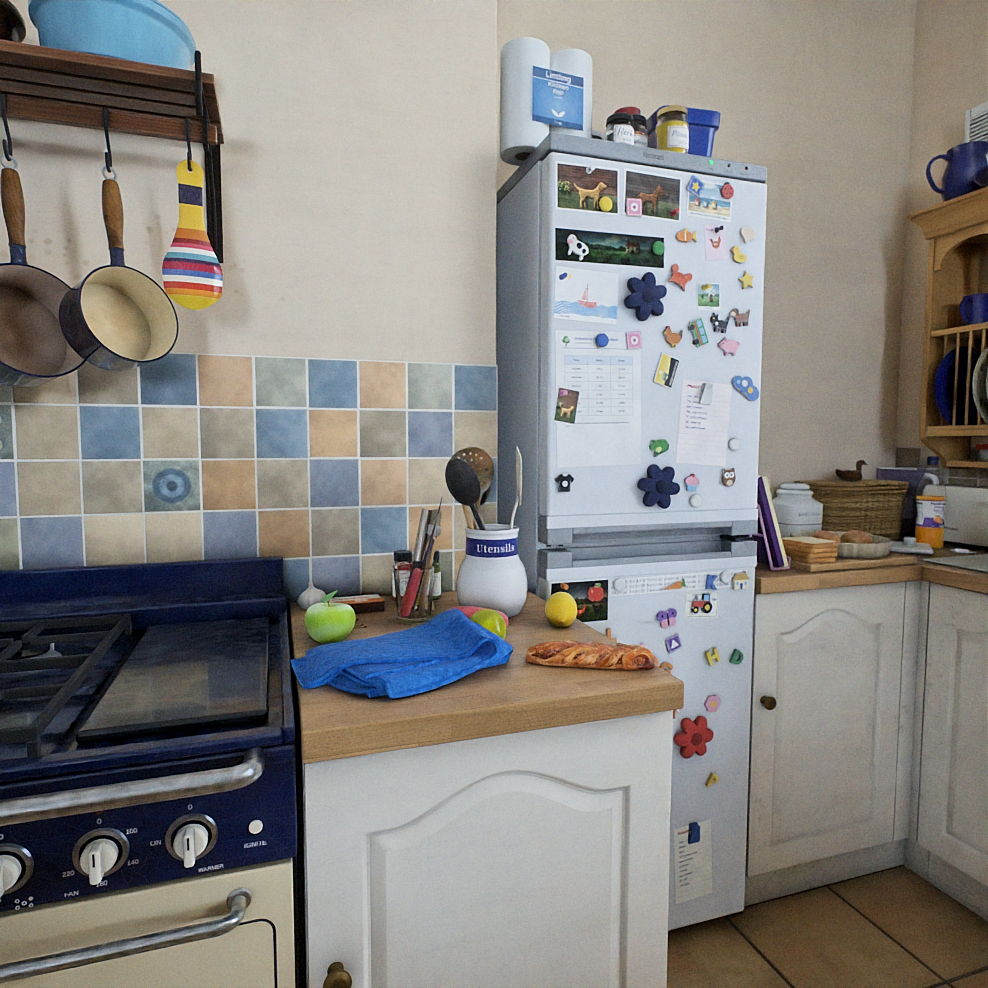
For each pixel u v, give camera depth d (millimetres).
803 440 2344
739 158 2181
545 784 877
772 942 1610
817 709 1696
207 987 752
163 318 1138
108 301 1107
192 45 1096
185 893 737
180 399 1256
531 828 870
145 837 720
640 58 2044
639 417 1452
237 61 1253
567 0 1957
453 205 1401
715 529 1581
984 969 1530
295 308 1316
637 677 918
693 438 1499
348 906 799
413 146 1366
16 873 671
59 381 1191
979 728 1637
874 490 2120
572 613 1153
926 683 1769
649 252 1431
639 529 1471
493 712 817
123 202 1210
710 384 1486
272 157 1284
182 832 719
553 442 1392
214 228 1241
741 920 1684
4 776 660
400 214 1368
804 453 2350
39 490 1194
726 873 1616
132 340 1132
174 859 731
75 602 1197
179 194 1101
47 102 1032
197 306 1124
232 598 1252
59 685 827
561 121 1436
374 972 821
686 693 1542
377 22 1327
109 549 1236
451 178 1396
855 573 1678
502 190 1625
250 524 1311
